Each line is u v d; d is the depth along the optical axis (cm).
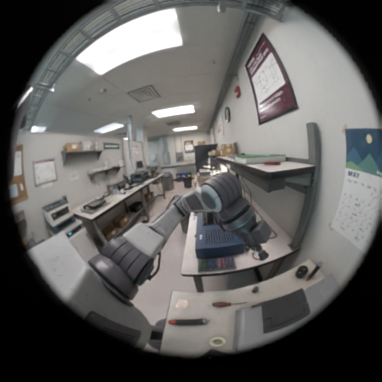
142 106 223.7
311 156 36.7
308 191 39.2
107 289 6.3
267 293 22.2
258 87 78.7
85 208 105.9
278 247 48.4
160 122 379.7
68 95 74.3
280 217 70.1
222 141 293.4
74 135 114.0
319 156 33.9
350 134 13.7
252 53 62.8
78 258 6.3
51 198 62.7
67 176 100.9
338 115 17.8
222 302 23.4
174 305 23.5
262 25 28.0
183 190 476.3
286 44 24.9
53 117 88.1
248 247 17.4
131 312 6.2
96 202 124.2
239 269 42.0
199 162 371.4
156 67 109.0
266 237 15.5
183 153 648.1
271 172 35.2
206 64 115.6
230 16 33.2
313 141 34.0
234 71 110.4
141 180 268.2
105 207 124.2
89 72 64.2
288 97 47.9
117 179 239.6
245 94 110.1
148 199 324.3
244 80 101.5
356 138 10.7
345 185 18.3
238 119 151.5
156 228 26.5
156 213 286.6
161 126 436.6
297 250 40.1
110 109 189.4
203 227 72.0
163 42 67.1
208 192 19.7
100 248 110.5
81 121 179.3
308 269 22.3
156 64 102.9
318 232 30.2
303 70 26.6
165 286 85.5
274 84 56.4
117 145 245.1
